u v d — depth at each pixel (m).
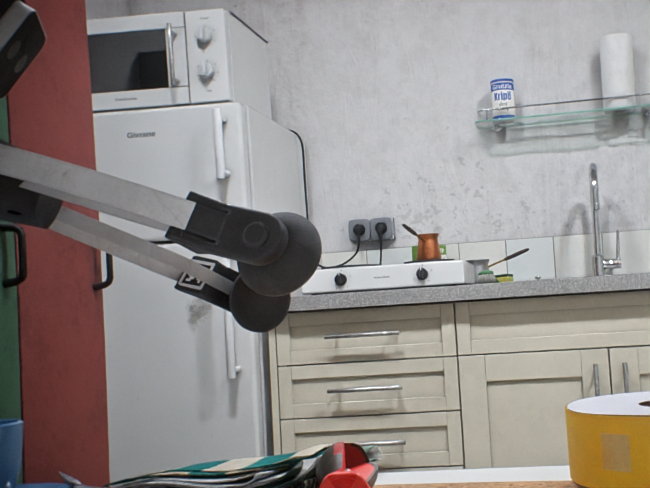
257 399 2.561
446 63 3.156
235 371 2.510
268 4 3.246
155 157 2.614
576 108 3.091
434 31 3.165
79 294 1.950
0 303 1.696
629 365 2.467
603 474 0.504
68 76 1.975
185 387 2.578
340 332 2.583
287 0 3.238
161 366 2.589
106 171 2.631
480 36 3.143
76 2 2.034
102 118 2.638
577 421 0.523
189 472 0.596
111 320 2.613
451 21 3.158
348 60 3.202
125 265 2.614
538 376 2.498
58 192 0.449
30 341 1.775
